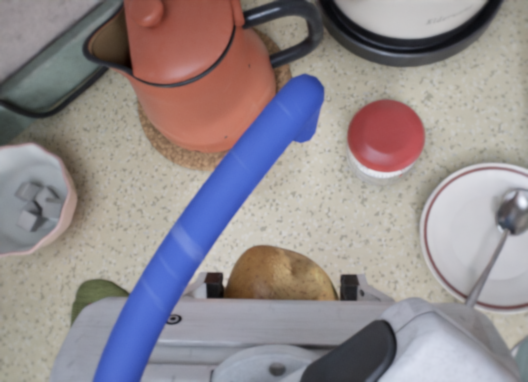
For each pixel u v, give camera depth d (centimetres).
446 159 44.0
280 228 45.0
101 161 49.4
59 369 19.4
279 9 36.6
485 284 40.5
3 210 47.9
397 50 45.1
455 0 39.2
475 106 44.7
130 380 6.5
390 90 46.3
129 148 49.3
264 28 50.0
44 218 48.2
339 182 45.1
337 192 44.9
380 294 26.1
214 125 41.5
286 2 36.6
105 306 23.8
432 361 10.9
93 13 46.8
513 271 40.5
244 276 28.0
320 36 41.1
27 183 47.0
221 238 45.6
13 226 47.6
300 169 46.0
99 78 51.7
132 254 46.7
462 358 11.0
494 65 45.3
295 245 44.4
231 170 6.5
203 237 6.4
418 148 38.6
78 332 21.7
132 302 6.4
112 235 47.4
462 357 11.0
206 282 27.9
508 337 39.9
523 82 44.5
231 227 45.7
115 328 6.5
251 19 37.1
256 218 45.5
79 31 46.6
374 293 26.3
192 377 18.7
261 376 18.2
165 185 47.7
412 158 38.7
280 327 21.9
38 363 45.7
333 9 47.6
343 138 46.0
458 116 44.8
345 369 12.2
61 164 44.1
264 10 36.8
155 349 20.9
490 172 42.0
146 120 49.0
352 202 44.5
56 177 48.1
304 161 46.1
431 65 46.3
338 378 12.2
